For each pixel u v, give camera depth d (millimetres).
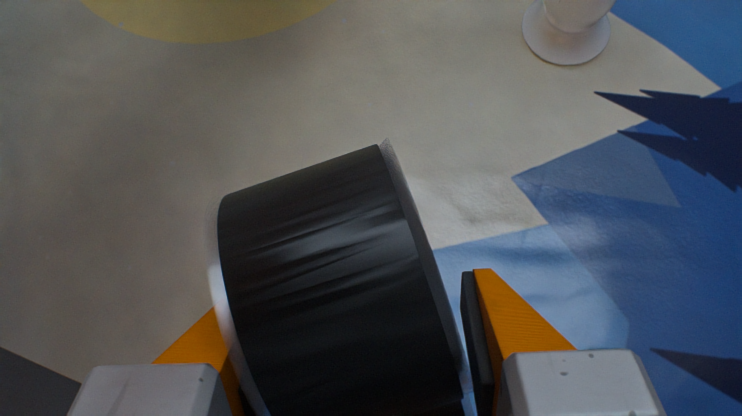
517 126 474
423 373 78
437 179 462
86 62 523
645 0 509
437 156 469
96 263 455
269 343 75
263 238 79
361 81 498
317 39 516
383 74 499
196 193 471
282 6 531
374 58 505
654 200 445
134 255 456
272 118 491
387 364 77
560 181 455
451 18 515
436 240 445
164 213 467
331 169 86
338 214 79
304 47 514
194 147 486
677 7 504
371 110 487
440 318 83
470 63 497
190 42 524
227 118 494
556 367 70
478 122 477
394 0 526
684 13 502
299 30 521
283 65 509
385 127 481
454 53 502
